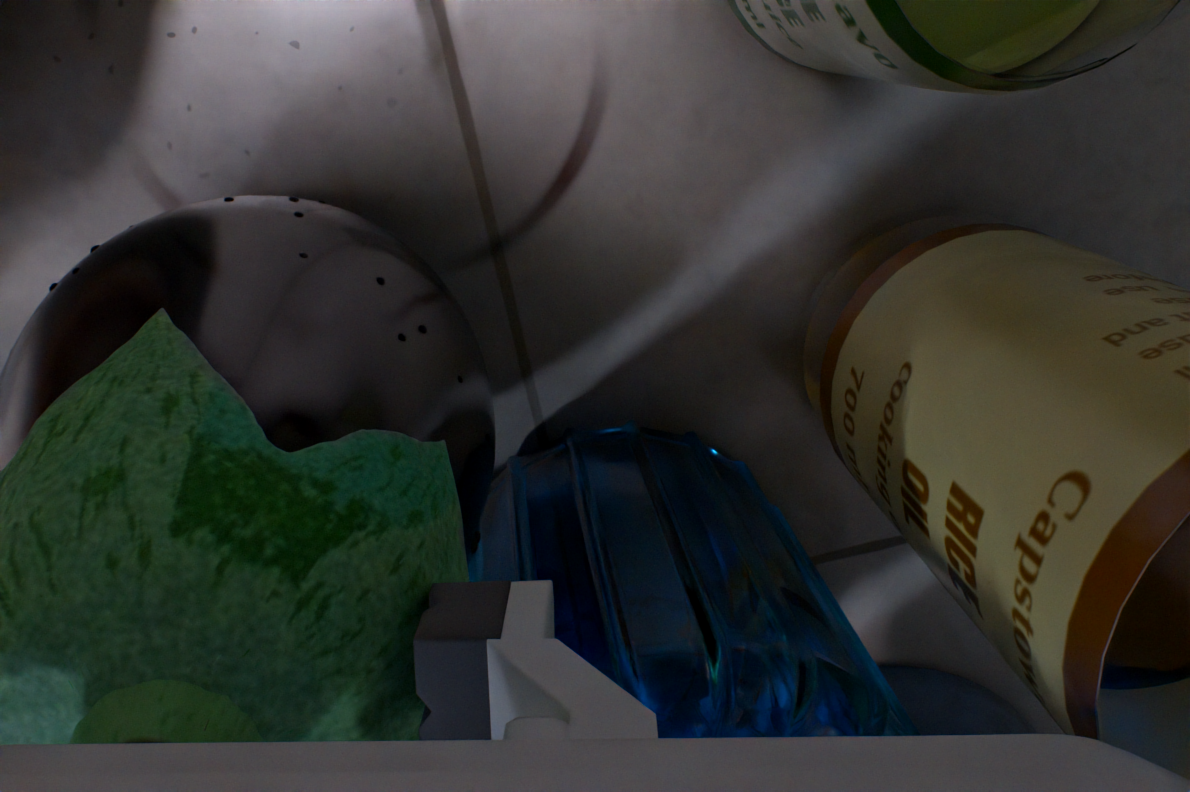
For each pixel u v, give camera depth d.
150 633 0.113
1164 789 0.073
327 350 0.149
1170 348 0.155
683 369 0.266
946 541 0.180
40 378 0.145
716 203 0.252
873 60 0.163
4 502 0.119
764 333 0.265
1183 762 0.172
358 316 0.162
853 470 0.235
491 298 0.254
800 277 0.261
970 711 0.284
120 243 0.175
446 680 0.116
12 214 0.236
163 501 0.115
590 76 0.240
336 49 0.232
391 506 0.131
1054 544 0.147
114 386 0.129
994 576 0.163
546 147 0.244
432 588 0.126
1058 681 0.147
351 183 0.242
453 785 0.075
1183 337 0.157
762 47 0.242
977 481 0.169
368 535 0.125
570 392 0.264
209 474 0.119
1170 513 0.131
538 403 0.264
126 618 0.112
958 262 0.214
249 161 0.238
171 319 0.146
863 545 0.288
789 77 0.244
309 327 0.152
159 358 0.133
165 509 0.115
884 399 0.207
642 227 0.252
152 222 0.181
